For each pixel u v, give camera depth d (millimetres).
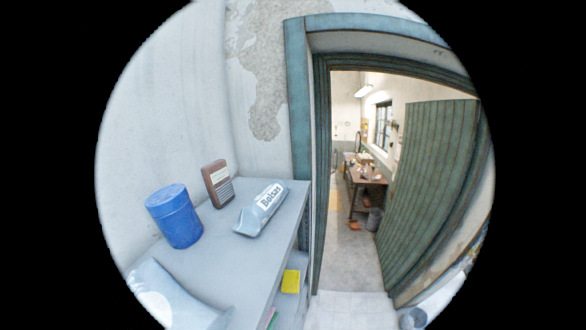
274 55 338
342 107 4072
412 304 806
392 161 1885
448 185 601
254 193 393
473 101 316
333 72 3651
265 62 353
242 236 241
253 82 390
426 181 869
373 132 3192
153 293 79
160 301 72
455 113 484
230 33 319
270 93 396
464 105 393
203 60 287
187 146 305
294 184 432
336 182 4032
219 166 310
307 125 397
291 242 243
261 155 497
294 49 306
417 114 947
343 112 4132
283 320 321
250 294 139
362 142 3964
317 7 235
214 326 78
